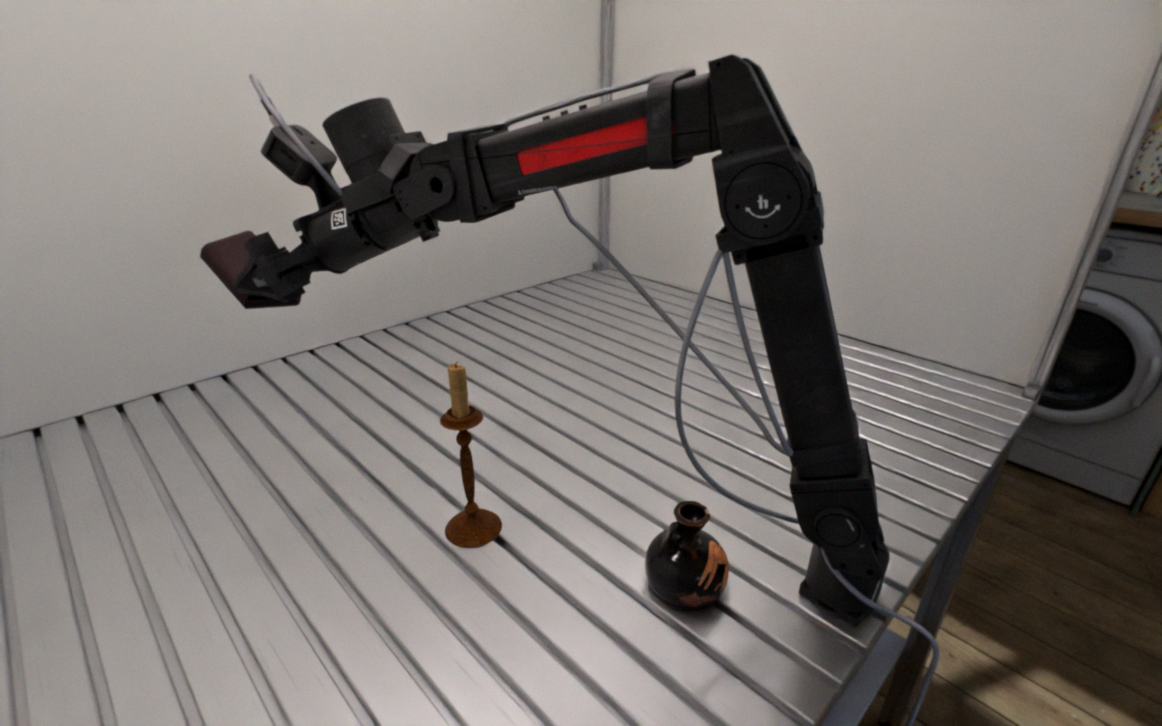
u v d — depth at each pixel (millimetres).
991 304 895
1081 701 1298
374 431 785
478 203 465
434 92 1025
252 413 824
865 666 1117
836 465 454
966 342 936
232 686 453
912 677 1145
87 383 813
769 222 381
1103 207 757
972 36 811
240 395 896
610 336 1074
